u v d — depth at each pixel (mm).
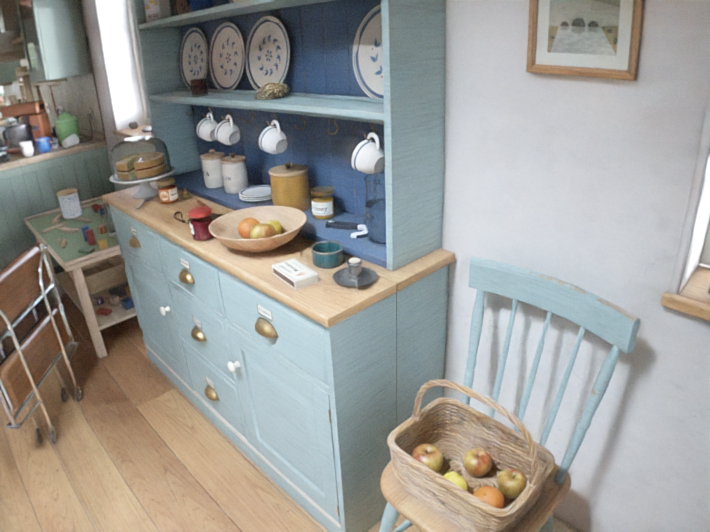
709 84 810
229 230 1524
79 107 3582
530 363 1330
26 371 1804
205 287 1608
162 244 1783
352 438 1337
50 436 1914
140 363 2466
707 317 922
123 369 2421
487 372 1457
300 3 1427
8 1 4005
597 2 896
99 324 2504
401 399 1453
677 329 1000
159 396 2225
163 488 1736
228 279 1457
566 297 1108
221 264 1412
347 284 1235
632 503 1209
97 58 3018
